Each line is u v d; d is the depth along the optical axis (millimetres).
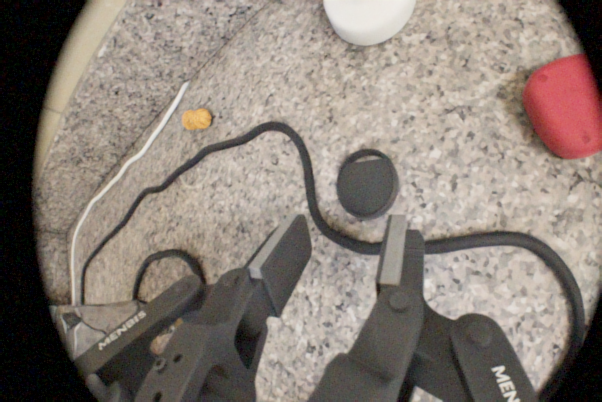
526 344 109
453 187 135
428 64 150
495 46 133
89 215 342
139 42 201
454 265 130
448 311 128
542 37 122
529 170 119
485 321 54
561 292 106
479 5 140
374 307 65
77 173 293
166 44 214
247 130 210
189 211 230
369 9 151
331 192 168
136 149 293
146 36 200
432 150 143
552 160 115
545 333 106
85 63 208
